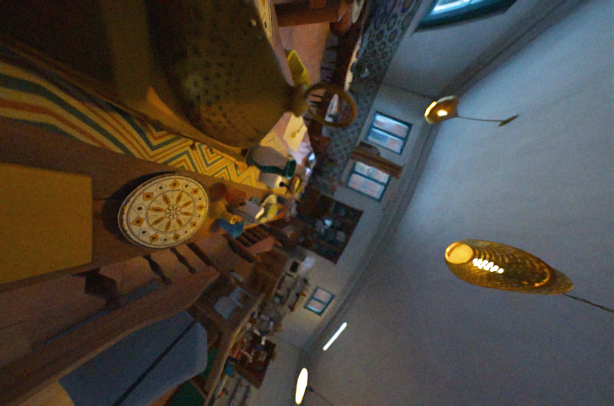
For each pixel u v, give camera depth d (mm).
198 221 410
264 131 157
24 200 155
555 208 916
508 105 1478
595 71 1195
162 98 93
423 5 1816
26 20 96
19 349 616
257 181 681
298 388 1657
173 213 322
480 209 1211
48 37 95
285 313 4017
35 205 159
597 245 801
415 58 2199
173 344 676
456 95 2304
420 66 2265
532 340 798
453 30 1897
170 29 75
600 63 1208
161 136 227
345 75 1866
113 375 585
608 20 1360
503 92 1612
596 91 1121
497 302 902
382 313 1972
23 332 594
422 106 2702
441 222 1647
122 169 196
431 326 1171
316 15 350
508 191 1100
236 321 1507
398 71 2477
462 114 1977
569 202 901
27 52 119
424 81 2439
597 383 715
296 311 3920
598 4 1496
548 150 1075
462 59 2067
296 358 3644
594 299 755
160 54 85
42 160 154
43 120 147
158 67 86
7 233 159
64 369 183
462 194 1462
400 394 1167
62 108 150
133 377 584
